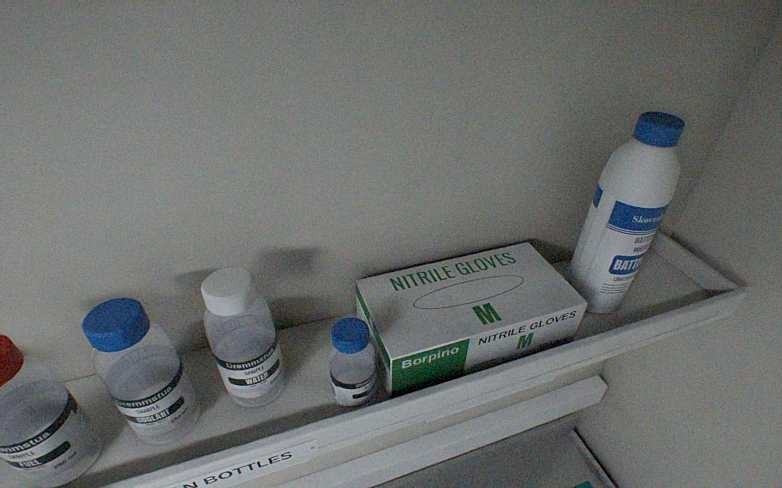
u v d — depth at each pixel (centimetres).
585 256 54.7
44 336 43.4
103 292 42.9
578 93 49.1
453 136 46.7
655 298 61.0
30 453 34.9
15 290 39.6
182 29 32.4
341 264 51.8
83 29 30.3
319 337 53.6
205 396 46.6
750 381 66.1
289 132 40.1
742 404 68.1
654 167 45.3
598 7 43.6
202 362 50.0
